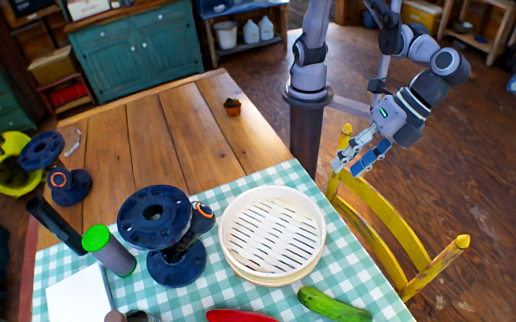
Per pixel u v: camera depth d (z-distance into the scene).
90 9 2.150
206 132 1.008
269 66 2.905
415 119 0.381
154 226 0.489
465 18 3.290
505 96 2.307
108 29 2.199
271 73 2.791
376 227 1.496
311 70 0.775
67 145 1.018
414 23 0.396
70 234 0.625
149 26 2.339
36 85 2.525
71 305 0.564
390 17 0.365
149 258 0.643
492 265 1.236
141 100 1.215
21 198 1.864
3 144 1.732
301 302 0.546
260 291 0.600
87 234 0.554
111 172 0.906
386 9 0.369
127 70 2.535
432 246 1.371
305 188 0.793
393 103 0.393
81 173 0.877
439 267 0.479
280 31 3.428
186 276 0.612
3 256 1.334
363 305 0.554
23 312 0.842
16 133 1.885
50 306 0.560
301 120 0.903
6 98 2.157
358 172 0.506
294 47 0.761
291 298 0.582
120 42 2.323
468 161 1.764
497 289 1.143
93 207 0.804
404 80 2.560
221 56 3.190
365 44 3.197
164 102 1.182
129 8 2.181
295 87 0.833
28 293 0.897
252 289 0.604
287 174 0.835
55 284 0.601
